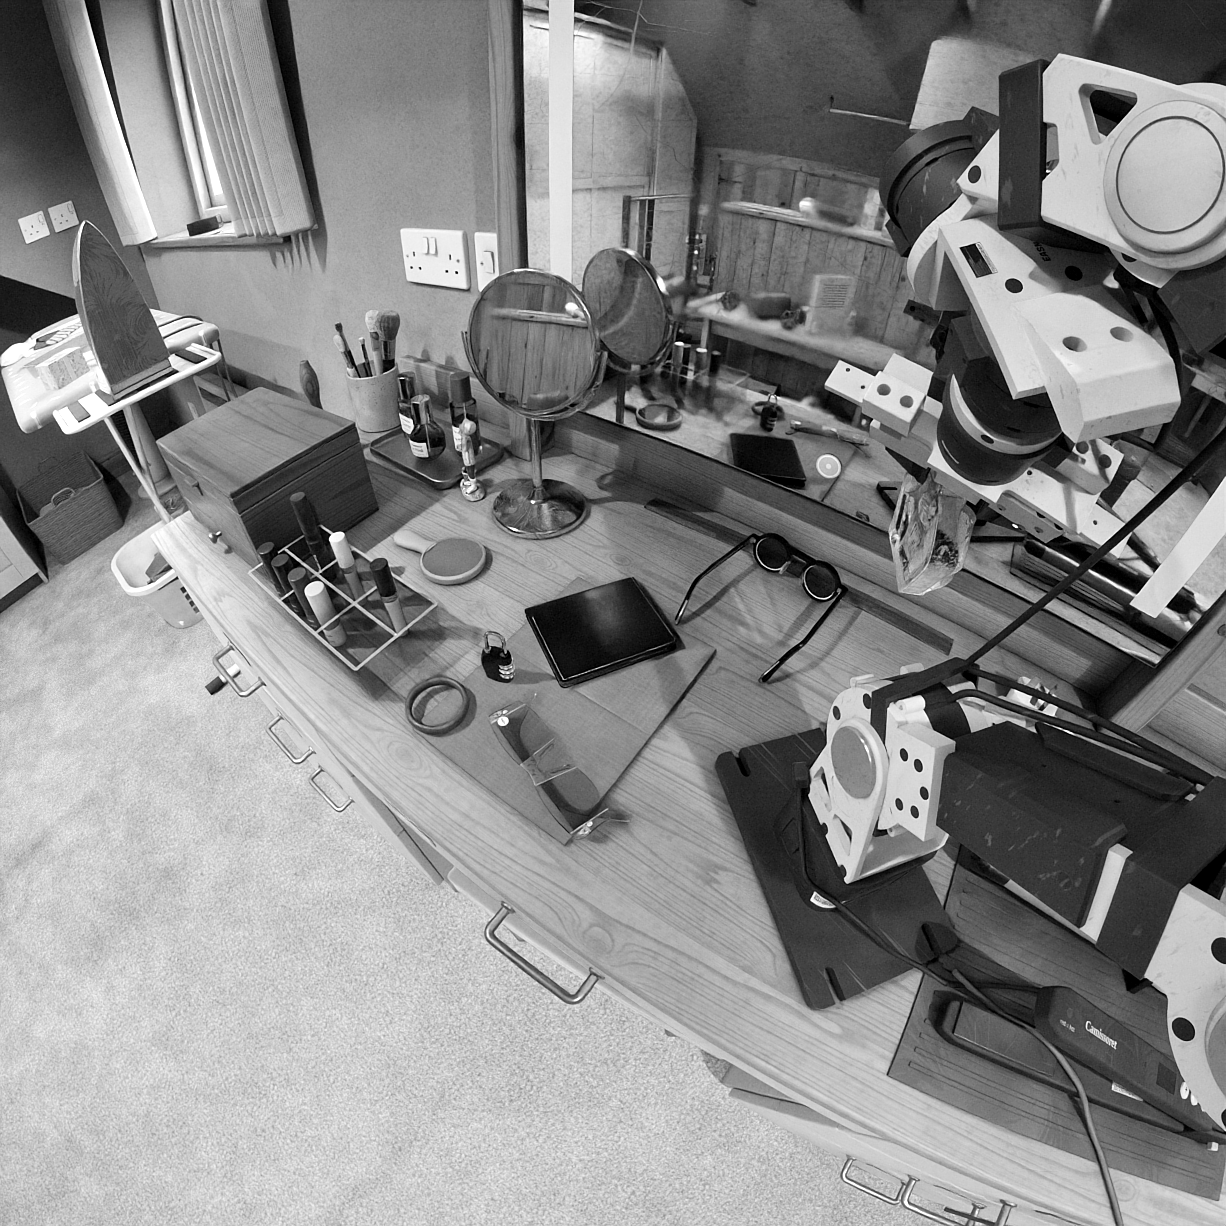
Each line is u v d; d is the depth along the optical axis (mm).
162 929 890
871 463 477
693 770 440
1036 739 216
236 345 1286
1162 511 327
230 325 1240
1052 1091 245
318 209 774
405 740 447
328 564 555
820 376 457
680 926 352
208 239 1003
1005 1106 245
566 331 494
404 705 472
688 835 401
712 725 471
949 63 242
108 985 780
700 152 384
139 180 1096
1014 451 205
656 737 461
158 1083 675
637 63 354
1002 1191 220
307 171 729
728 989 321
